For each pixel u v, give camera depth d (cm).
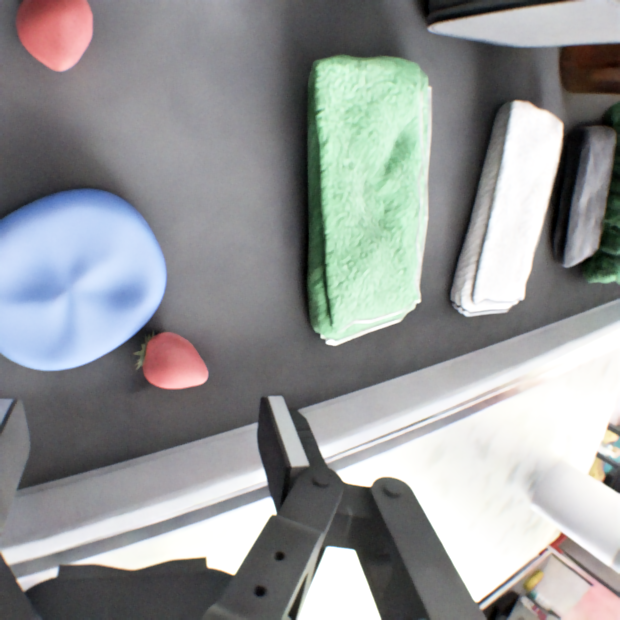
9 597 6.5
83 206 14.4
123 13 14.0
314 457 12.9
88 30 12.2
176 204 17.6
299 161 19.8
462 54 22.3
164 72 15.5
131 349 18.8
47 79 13.6
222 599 7.4
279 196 19.9
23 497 18.0
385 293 22.8
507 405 46.1
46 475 18.6
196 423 21.9
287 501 10.5
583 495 56.8
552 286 35.6
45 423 17.8
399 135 20.1
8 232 13.5
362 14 18.6
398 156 20.3
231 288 20.3
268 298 21.5
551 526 75.0
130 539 27.4
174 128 16.5
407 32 20.1
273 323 22.2
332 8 17.8
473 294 27.2
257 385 23.0
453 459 44.0
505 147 24.0
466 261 26.8
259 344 22.2
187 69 15.9
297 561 8.4
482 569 62.9
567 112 28.9
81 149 15.0
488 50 23.1
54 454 18.4
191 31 15.4
